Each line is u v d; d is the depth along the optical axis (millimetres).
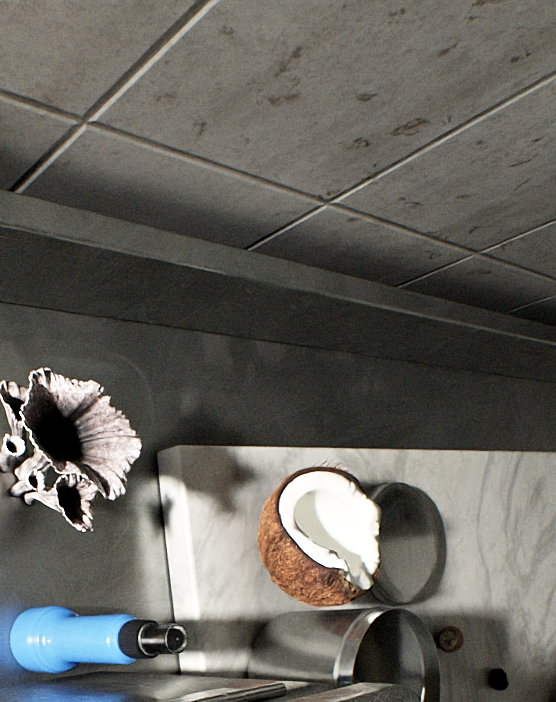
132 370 581
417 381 825
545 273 700
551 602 956
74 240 432
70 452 482
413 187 500
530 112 426
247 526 616
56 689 465
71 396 462
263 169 454
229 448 604
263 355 673
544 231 600
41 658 490
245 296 554
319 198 500
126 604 576
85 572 553
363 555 607
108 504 566
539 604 935
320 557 556
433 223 560
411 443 817
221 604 597
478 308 712
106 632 436
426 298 656
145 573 588
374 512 600
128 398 579
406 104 404
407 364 813
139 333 586
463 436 884
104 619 447
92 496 488
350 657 533
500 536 876
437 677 601
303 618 600
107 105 375
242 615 611
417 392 825
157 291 524
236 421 651
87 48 333
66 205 429
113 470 461
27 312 525
